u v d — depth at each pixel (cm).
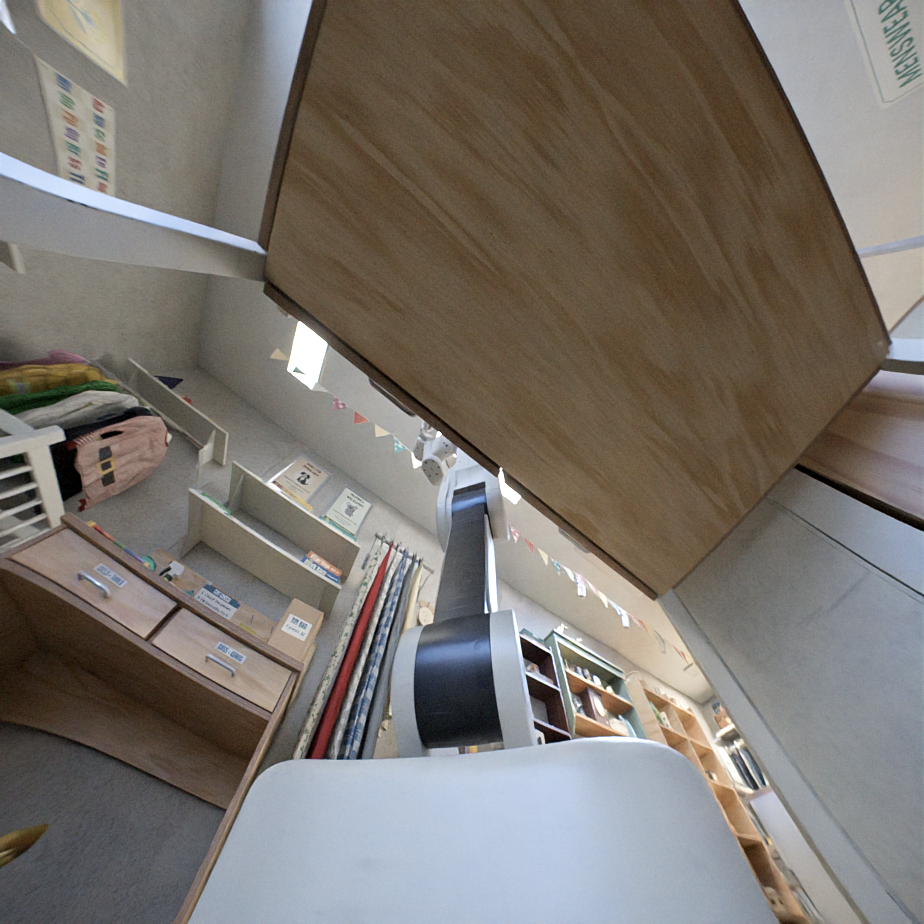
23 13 76.9
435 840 14.6
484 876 12.9
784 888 167.9
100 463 98.0
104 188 105.9
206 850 70.1
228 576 128.3
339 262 37.8
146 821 66.1
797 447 46.3
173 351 179.2
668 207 33.9
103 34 88.3
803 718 38.0
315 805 17.3
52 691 67.4
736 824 203.8
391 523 237.2
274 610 133.0
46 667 69.1
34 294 98.3
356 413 205.2
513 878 12.6
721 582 58.4
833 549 42.7
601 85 29.5
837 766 33.0
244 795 69.7
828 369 40.6
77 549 65.5
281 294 40.0
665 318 39.3
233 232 171.2
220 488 155.1
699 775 16.3
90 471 94.9
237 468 145.1
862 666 34.6
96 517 102.7
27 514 87.3
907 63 96.6
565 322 40.1
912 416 39.1
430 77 29.8
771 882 173.7
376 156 33.0
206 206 158.3
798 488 51.2
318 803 17.4
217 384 207.9
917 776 28.2
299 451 222.0
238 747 84.8
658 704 258.9
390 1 27.0
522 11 27.1
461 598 41.7
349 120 31.5
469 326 40.8
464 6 27.1
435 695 29.9
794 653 42.3
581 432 46.7
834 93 131.4
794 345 39.6
